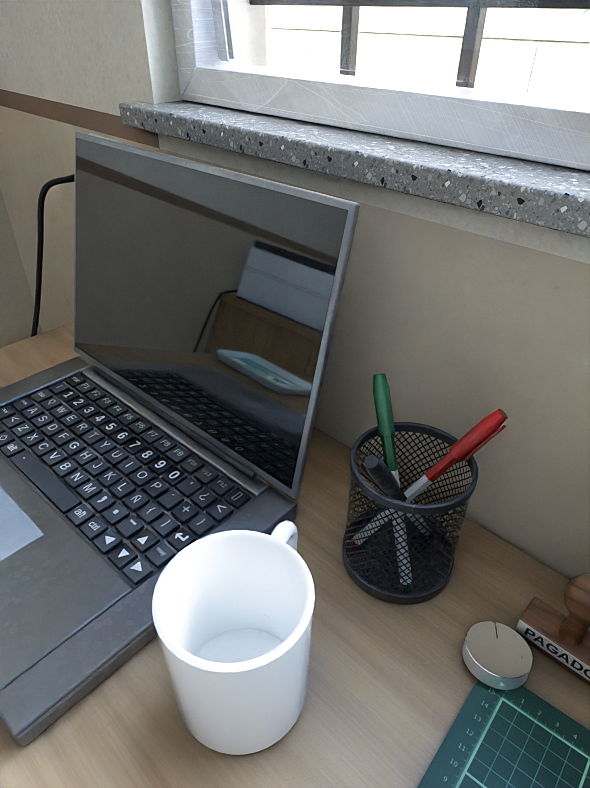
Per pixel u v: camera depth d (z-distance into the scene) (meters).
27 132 0.745
